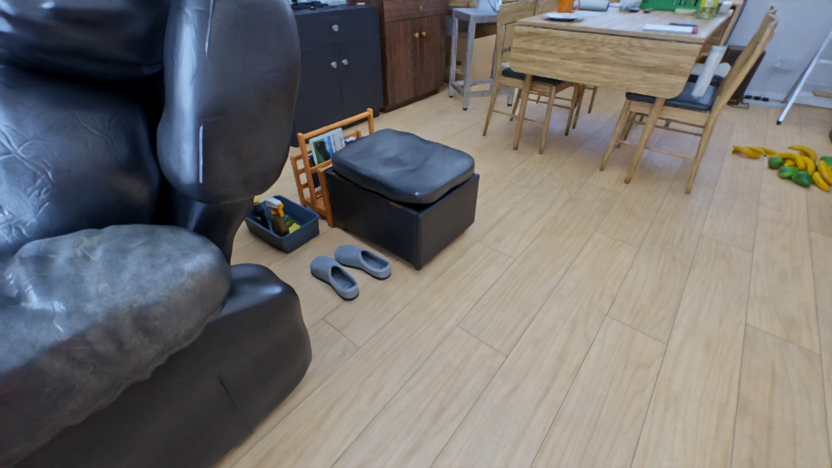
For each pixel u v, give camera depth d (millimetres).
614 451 921
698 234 1647
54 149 582
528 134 2579
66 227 626
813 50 2922
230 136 613
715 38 2368
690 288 1377
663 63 1586
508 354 1145
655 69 1614
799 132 2615
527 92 2138
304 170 1684
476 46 3322
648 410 1004
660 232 1658
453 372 1094
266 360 840
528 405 1014
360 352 1149
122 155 649
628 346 1170
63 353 454
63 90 599
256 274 846
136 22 562
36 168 580
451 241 1513
